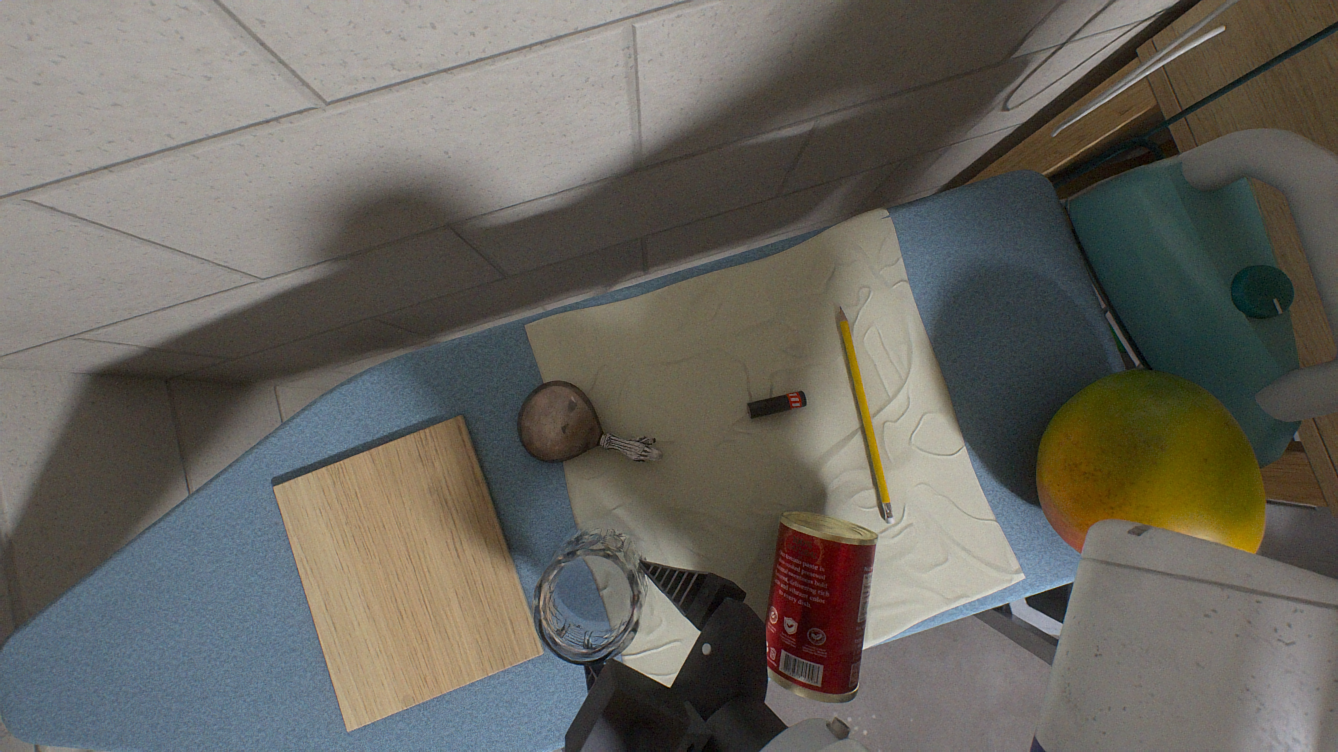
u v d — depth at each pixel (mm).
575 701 418
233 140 326
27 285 409
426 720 416
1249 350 392
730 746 244
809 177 700
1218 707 198
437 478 429
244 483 435
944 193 461
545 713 417
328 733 416
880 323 446
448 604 419
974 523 430
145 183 340
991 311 448
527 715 417
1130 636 223
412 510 427
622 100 407
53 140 287
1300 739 187
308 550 424
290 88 300
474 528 425
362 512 427
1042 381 442
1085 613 246
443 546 424
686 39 361
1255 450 418
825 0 364
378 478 429
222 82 283
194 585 427
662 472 434
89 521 570
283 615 425
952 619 425
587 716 228
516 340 446
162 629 424
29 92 256
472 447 432
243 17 251
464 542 424
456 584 421
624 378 442
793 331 446
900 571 426
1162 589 219
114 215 361
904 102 562
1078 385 442
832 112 535
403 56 302
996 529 429
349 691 413
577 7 305
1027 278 451
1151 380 364
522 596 420
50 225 351
